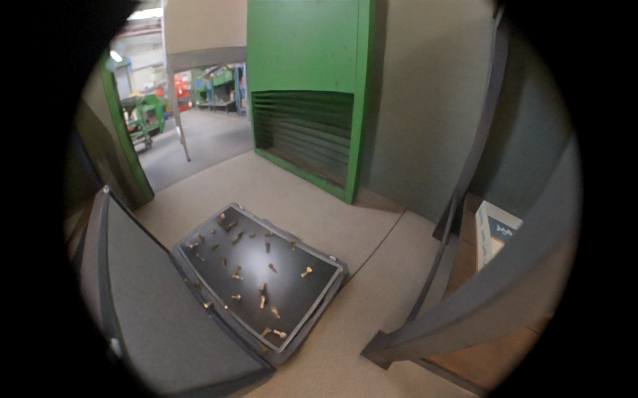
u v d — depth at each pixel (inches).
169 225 23.63
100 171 16.32
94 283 2.52
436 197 24.79
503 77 9.52
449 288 9.38
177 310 7.64
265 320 12.83
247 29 26.56
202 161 44.93
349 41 16.39
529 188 12.51
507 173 14.68
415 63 17.67
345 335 13.55
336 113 31.61
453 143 19.48
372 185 33.40
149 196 27.89
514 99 10.46
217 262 17.41
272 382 9.06
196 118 123.56
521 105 10.06
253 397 7.50
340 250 22.72
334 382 9.44
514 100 10.51
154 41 132.38
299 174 36.39
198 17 23.81
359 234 25.06
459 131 18.10
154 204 27.80
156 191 31.84
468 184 18.44
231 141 58.38
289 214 28.15
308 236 24.59
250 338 11.27
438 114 19.27
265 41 25.21
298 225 26.26
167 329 4.96
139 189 25.25
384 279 18.93
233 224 22.38
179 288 11.28
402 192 29.27
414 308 9.22
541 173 10.62
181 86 219.37
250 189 33.48
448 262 19.90
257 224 23.05
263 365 9.34
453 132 18.82
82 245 8.13
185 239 19.28
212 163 43.49
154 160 48.90
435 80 17.11
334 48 18.22
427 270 19.34
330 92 30.11
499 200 16.67
